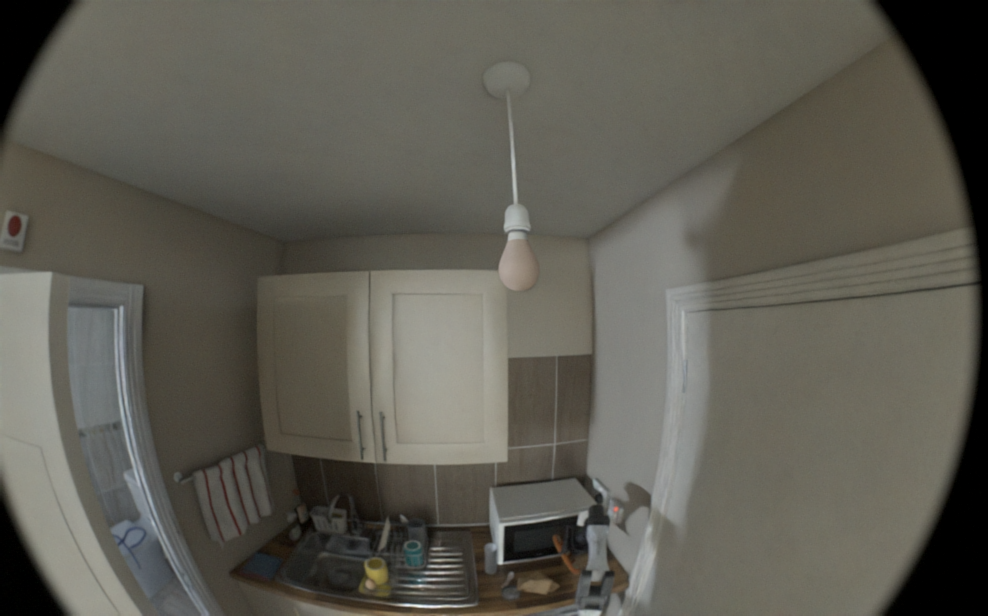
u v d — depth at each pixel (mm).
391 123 545
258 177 665
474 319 1036
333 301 1001
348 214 1051
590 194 909
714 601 363
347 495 1143
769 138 356
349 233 1280
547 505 1088
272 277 979
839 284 247
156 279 598
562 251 1400
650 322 922
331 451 964
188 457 653
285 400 966
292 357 978
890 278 130
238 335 1000
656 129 513
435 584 859
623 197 905
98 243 353
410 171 769
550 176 804
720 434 559
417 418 1004
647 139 559
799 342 353
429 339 1021
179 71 217
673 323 776
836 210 236
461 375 1023
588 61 360
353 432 976
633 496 912
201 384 782
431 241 1355
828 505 190
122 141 272
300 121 481
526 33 317
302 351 983
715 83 320
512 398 1345
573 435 1358
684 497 642
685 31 237
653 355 899
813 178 273
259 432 1059
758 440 430
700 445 627
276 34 248
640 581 699
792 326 373
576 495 1141
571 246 1405
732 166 493
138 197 478
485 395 1019
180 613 526
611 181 801
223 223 892
